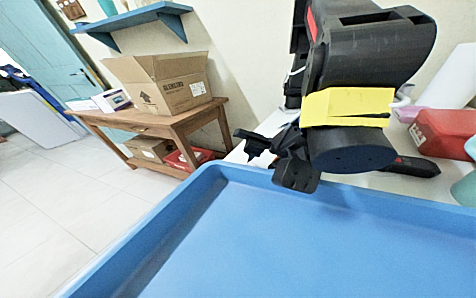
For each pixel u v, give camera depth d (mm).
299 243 207
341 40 110
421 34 101
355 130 127
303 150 205
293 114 612
